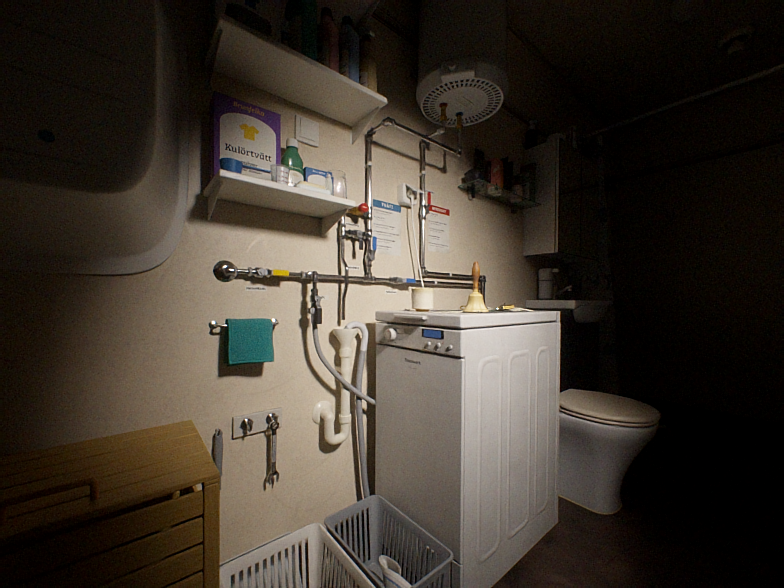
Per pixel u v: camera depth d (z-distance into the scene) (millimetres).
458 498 886
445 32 1151
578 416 1363
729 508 1411
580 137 2346
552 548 1175
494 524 982
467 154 1635
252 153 883
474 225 1679
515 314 1045
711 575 1064
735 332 2379
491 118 1764
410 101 1382
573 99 2442
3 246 650
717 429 2302
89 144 571
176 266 856
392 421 1106
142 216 701
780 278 2215
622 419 1265
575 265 2329
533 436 1131
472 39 1128
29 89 525
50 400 711
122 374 788
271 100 1008
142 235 748
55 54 542
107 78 584
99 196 592
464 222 1626
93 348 754
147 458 601
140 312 809
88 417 750
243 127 869
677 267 2629
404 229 1369
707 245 2493
